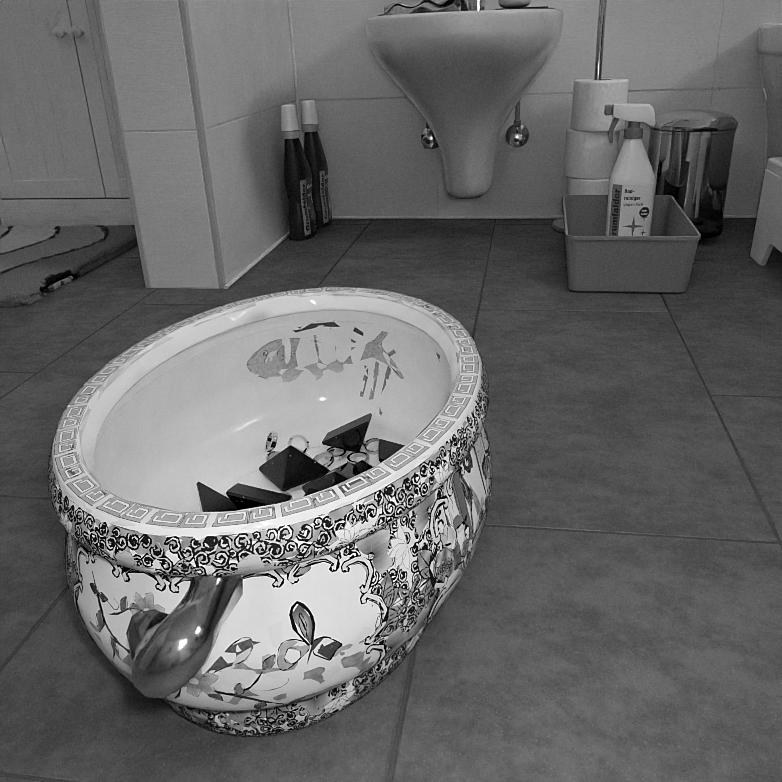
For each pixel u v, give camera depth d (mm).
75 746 499
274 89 1638
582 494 744
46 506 760
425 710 514
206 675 424
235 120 1428
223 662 421
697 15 1595
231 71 1399
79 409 529
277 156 1672
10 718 521
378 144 1809
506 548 671
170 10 1210
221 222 1377
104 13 1228
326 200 1808
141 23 1225
